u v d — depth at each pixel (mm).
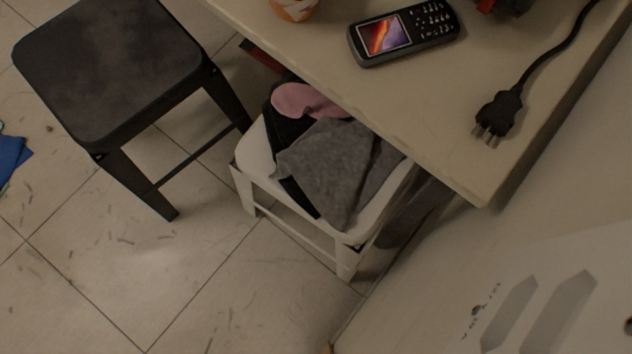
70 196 1163
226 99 913
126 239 1132
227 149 1212
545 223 304
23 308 1076
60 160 1192
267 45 460
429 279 532
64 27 802
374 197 719
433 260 598
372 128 447
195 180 1184
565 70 456
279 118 738
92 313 1076
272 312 1087
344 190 699
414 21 452
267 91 1268
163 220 1149
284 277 1112
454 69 454
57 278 1099
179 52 792
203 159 1202
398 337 466
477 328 176
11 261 1109
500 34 468
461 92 446
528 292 170
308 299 1098
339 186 703
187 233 1140
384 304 724
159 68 781
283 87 752
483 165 423
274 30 463
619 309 104
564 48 464
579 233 152
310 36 462
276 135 730
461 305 346
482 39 465
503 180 419
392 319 568
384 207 715
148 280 1103
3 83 1257
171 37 801
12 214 1145
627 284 108
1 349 1048
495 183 418
